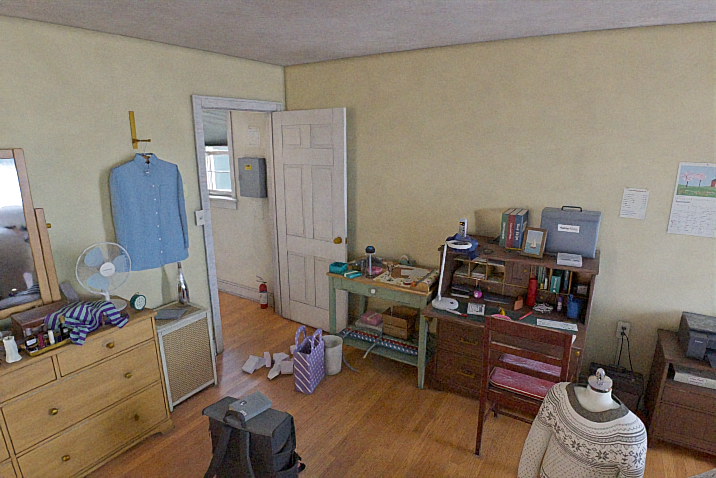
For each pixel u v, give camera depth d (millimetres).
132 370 2240
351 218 3619
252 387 2957
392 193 3344
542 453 1824
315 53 3107
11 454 1757
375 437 2450
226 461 1942
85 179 2366
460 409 2698
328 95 3471
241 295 4665
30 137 2093
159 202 2654
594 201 2561
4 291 2022
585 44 2397
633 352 2616
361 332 3313
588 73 2424
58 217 2266
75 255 2373
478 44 2733
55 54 2133
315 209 3559
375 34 2536
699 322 2197
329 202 3453
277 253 3992
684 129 2224
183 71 2818
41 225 2124
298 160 3548
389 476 2156
